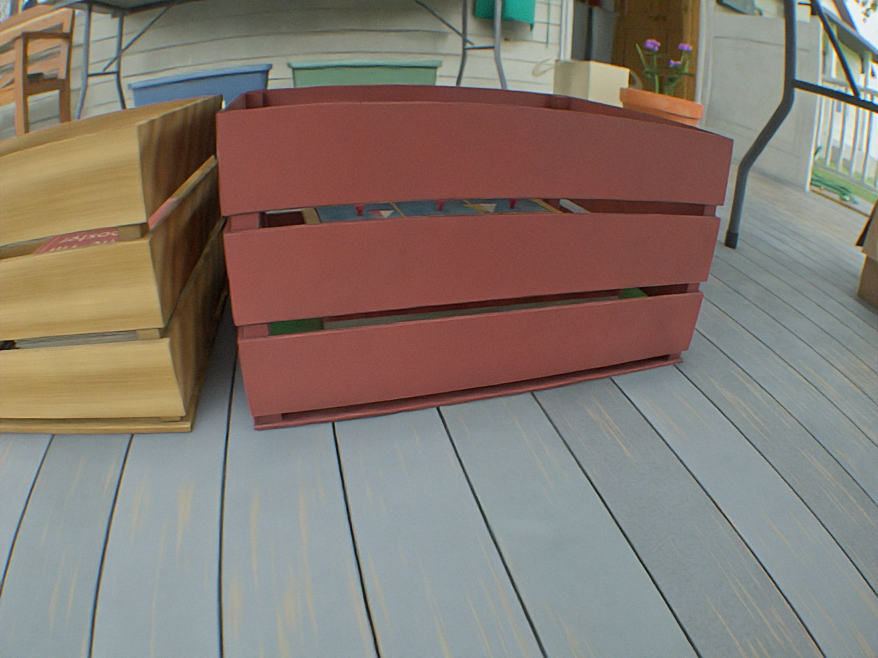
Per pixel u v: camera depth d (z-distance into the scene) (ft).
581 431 1.384
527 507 1.138
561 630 0.840
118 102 6.318
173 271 1.221
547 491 1.183
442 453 1.297
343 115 1.006
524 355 1.451
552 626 0.850
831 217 4.874
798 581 0.846
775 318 2.092
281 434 1.326
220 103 1.780
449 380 1.416
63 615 0.716
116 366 1.143
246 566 0.943
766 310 2.166
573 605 0.891
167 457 1.201
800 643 0.692
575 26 9.701
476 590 0.933
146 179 0.981
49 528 0.909
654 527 1.064
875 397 1.491
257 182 1.021
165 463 1.180
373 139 1.050
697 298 1.568
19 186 0.863
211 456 1.225
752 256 2.908
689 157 1.294
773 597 0.825
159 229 1.096
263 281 1.130
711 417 1.432
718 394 1.541
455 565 0.989
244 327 1.186
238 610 0.843
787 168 6.486
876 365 1.718
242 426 1.341
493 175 1.167
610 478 1.218
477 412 1.451
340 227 1.125
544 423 1.414
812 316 2.147
